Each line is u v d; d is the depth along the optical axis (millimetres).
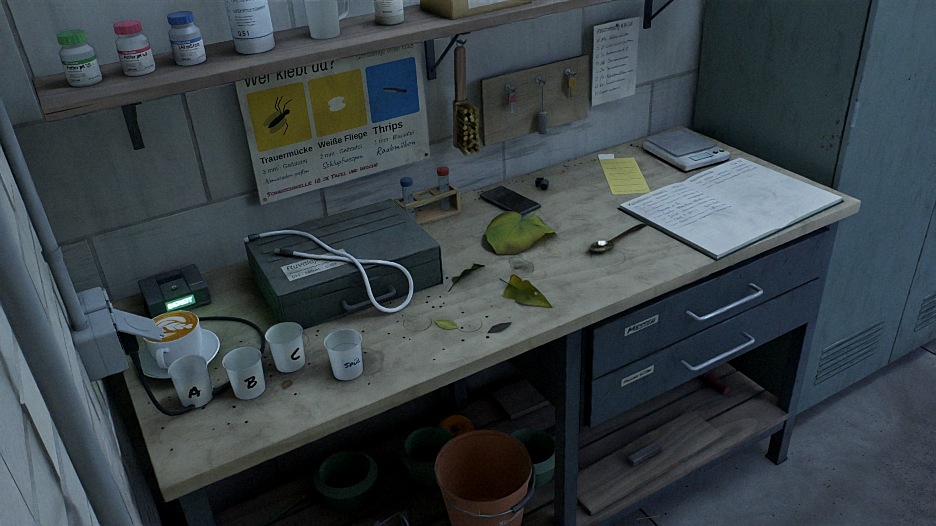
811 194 1833
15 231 854
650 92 2201
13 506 361
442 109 1875
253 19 1396
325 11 1462
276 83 1605
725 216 1765
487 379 2372
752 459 2293
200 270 1740
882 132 1919
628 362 1653
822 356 2263
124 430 1727
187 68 1374
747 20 2008
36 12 1367
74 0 1389
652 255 1664
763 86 2028
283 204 1773
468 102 1831
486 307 1534
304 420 1286
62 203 1528
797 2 1864
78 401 510
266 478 2101
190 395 1307
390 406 1340
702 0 2148
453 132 1871
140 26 1332
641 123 2233
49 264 1082
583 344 1579
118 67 1404
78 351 1126
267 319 1541
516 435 2043
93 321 1160
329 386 1356
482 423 2200
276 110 1630
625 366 1657
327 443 2156
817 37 1846
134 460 1741
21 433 458
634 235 1740
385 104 1753
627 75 2080
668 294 1638
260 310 1569
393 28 1527
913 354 2655
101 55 1449
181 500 1239
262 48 1427
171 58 1434
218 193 1681
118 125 1517
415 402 2259
